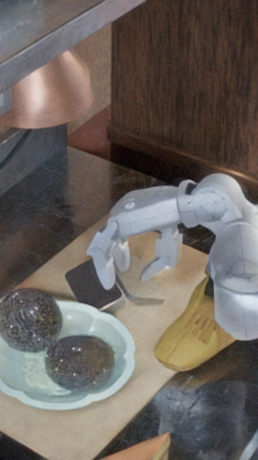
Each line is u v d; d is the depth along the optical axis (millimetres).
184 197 1154
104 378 1114
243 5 1436
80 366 1109
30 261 1342
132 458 1003
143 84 1624
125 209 1170
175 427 1110
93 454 1071
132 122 1683
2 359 1159
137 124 1679
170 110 1622
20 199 1457
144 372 1174
